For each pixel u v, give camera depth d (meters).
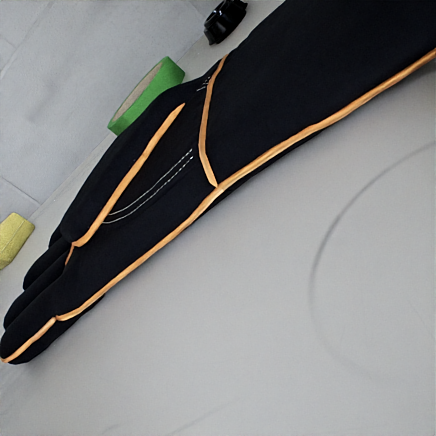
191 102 0.236
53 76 0.619
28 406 0.228
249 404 0.114
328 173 0.152
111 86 0.621
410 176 0.121
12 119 0.666
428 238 0.104
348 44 0.149
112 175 0.236
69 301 0.232
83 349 0.220
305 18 0.186
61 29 0.579
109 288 0.224
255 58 0.203
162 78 0.453
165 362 0.156
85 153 0.691
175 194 0.194
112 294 0.236
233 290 0.152
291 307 0.124
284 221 0.154
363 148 0.146
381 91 0.146
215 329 0.145
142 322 0.189
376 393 0.090
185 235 0.212
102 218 0.234
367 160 0.140
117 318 0.212
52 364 0.239
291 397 0.105
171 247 0.215
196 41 0.574
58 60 0.605
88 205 0.235
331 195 0.143
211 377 0.132
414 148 0.127
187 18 0.558
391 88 0.155
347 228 0.127
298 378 0.107
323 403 0.097
